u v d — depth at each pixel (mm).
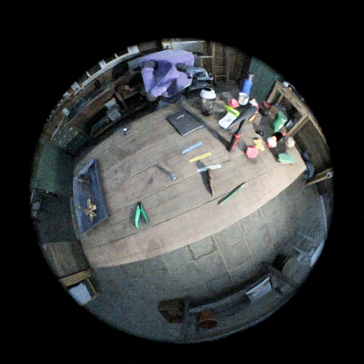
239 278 1048
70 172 1668
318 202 1004
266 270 1003
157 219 530
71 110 957
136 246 515
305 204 1074
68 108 932
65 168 1526
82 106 911
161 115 664
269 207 1186
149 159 599
